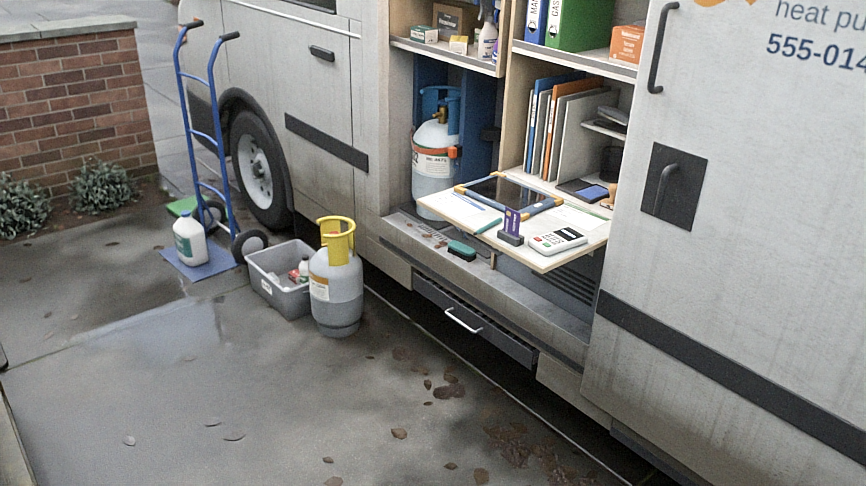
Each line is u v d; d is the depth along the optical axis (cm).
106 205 382.7
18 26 364.6
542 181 206.0
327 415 242.5
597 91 202.9
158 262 334.7
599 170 214.6
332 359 271.1
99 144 402.9
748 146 133.5
